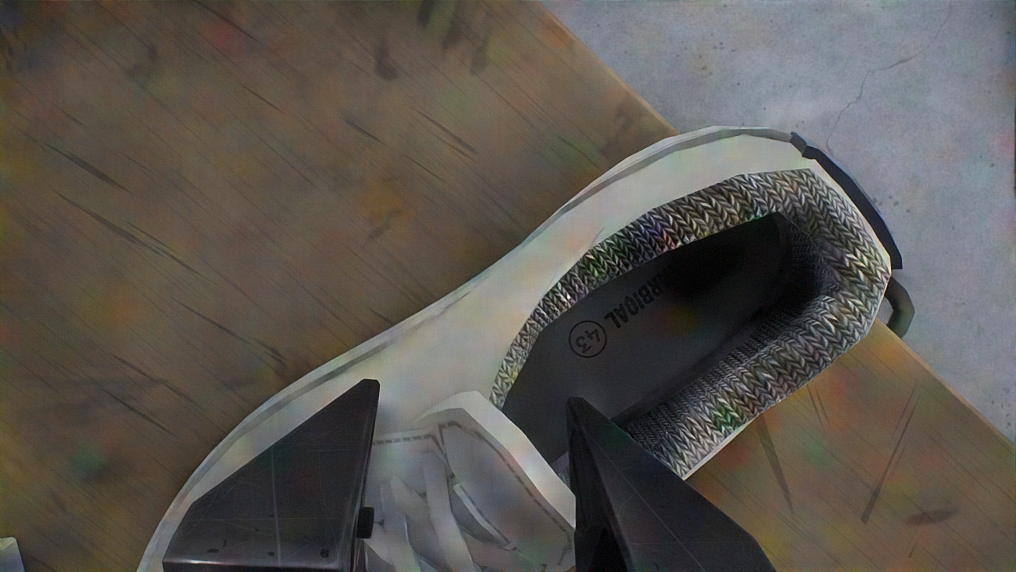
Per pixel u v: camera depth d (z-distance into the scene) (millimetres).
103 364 263
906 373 265
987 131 1100
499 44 251
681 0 1076
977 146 1103
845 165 1105
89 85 252
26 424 266
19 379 264
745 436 267
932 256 1122
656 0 1076
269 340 263
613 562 116
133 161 255
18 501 269
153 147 254
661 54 1085
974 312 1133
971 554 273
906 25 1081
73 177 255
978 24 1082
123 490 269
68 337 262
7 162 255
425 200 257
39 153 254
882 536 272
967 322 1134
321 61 251
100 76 251
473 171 256
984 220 1116
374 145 254
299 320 262
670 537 117
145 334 262
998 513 271
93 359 263
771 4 1077
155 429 266
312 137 254
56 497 269
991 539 272
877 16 1080
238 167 255
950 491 270
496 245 259
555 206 257
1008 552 273
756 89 1091
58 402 265
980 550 273
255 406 265
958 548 273
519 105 253
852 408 266
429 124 254
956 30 1083
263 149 255
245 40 250
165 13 249
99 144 254
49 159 255
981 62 1088
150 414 266
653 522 120
